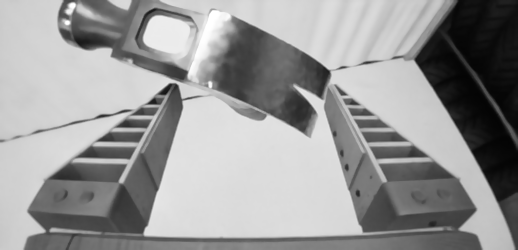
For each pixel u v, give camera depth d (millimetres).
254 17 573
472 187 665
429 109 783
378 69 851
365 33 722
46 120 675
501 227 610
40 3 402
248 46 99
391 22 714
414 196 75
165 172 665
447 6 667
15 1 374
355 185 102
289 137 723
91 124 722
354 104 124
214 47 95
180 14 95
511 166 869
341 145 117
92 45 113
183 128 726
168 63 94
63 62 529
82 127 717
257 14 569
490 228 610
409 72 851
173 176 660
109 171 88
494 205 640
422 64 1139
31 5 395
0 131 643
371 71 846
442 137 738
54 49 492
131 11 105
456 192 76
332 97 130
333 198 647
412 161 88
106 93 665
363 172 95
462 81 1061
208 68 95
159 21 97
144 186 94
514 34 582
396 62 870
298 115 123
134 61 99
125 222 78
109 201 73
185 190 645
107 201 72
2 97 548
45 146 684
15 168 647
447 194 75
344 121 113
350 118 110
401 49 857
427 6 685
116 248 59
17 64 491
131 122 109
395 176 93
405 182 80
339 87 134
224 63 96
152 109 116
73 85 605
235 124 737
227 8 534
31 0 388
